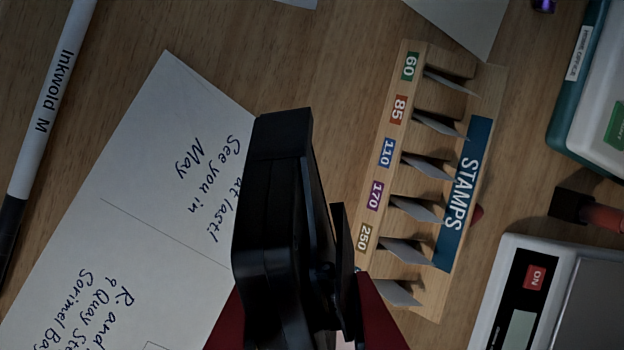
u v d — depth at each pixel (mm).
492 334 503
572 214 522
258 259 179
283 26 354
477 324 506
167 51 318
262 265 178
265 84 355
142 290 338
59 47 283
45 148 295
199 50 329
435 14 412
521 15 466
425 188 415
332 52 377
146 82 316
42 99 282
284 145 210
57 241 307
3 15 272
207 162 345
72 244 311
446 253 417
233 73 343
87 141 306
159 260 340
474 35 437
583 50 494
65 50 282
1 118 281
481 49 445
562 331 517
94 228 316
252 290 181
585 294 526
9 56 277
